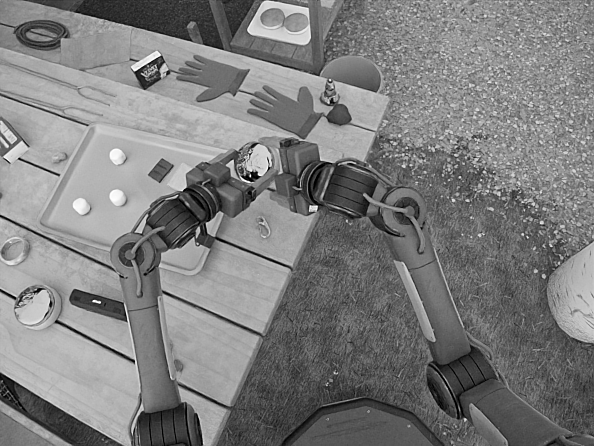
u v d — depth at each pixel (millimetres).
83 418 833
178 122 1089
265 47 1840
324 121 1427
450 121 1905
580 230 1669
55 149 1090
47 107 1146
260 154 853
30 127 1125
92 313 916
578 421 1411
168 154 1051
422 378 1512
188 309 904
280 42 1844
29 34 1711
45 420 1547
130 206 1005
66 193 1033
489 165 1808
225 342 872
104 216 1000
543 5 2132
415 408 1475
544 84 1945
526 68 1986
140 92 1137
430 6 2178
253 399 1529
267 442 1470
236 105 1480
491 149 1836
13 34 1722
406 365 1533
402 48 2083
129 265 676
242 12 2259
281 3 1906
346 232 1744
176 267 915
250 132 1060
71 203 1021
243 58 1559
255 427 1492
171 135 1076
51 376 870
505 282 1617
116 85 1154
